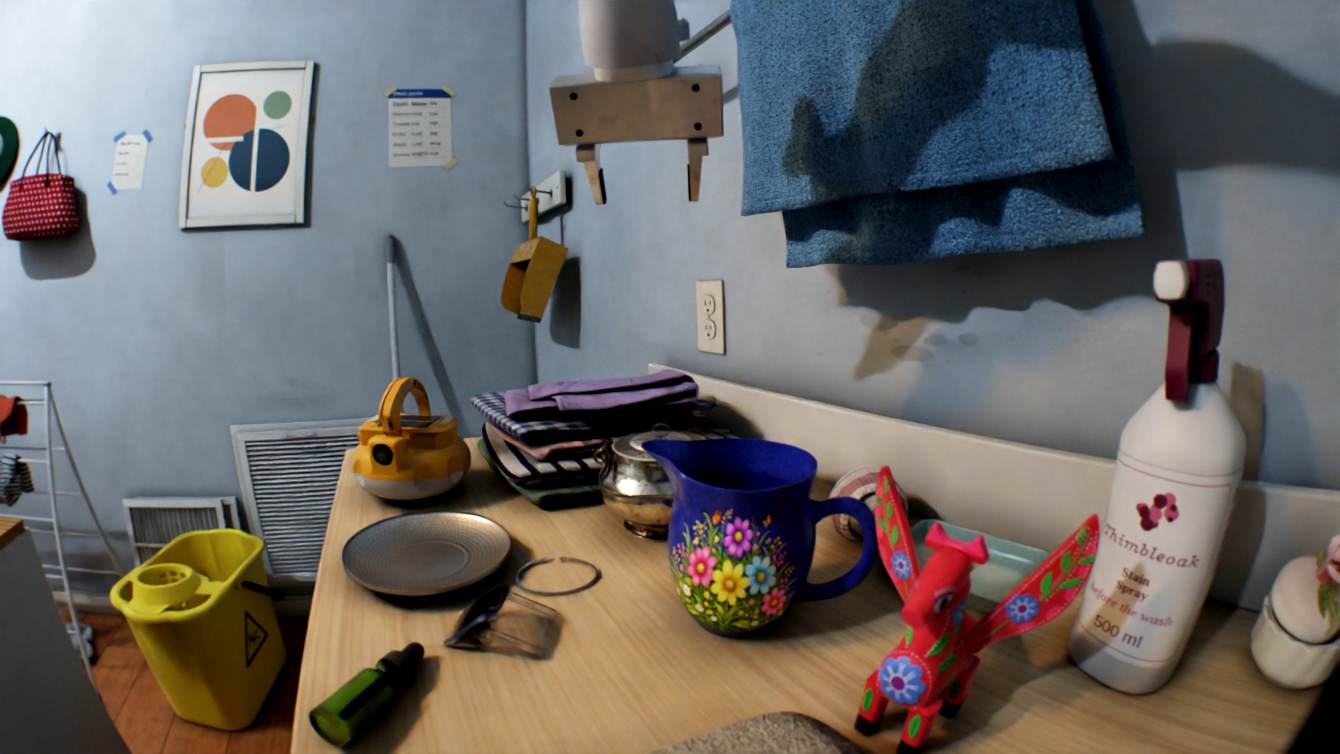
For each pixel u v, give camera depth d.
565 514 0.492
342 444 1.457
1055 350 0.306
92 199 1.129
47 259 1.053
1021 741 0.123
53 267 1.065
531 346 1.730
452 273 1.628
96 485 1.102
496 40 1.684
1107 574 0.152
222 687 0.779
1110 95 0.200
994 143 0.277
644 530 0.434
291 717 0.888
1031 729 0.127
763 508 0.258
